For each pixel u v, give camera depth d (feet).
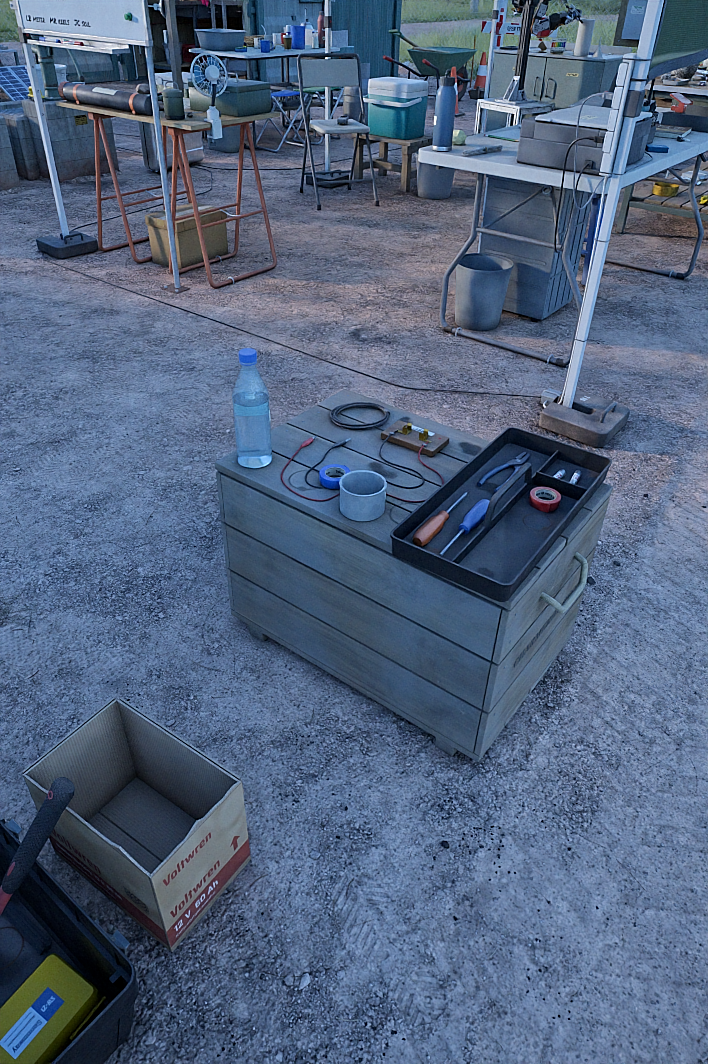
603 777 4.822
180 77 20.818
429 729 4.922
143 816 4.504
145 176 18.177
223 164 19.475
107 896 4.116
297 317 11.061
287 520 4.767
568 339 10.621
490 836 4.477
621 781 4.804
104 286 11.928
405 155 17.027
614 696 5.370
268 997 3.752
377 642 4.805
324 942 3.970
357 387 9.252
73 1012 3.480
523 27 17.999
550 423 8.385
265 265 12.957
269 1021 3.666
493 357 10.066
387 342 10.384
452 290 12.150
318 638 5.207
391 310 11.374
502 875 4.285
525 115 19.832
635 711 5.264
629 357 10.166
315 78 15.648
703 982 3.852
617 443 8.285
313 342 10.327
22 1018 3.455
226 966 3.864
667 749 5.011
